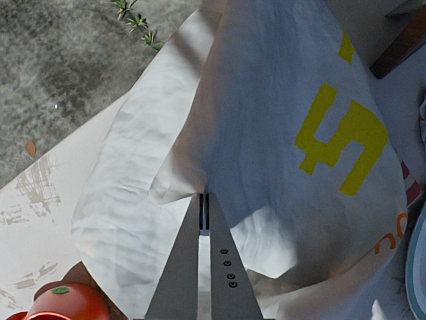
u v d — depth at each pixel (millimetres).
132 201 302
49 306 293
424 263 368
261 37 230
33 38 1100
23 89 1104
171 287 141
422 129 368
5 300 377
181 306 130
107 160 316
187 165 209
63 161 373
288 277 290
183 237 174
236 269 150
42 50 1102
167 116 321
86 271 376
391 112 376
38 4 1097
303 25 266
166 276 147
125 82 1107
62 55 1103
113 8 1101
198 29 346
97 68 1105
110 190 306
